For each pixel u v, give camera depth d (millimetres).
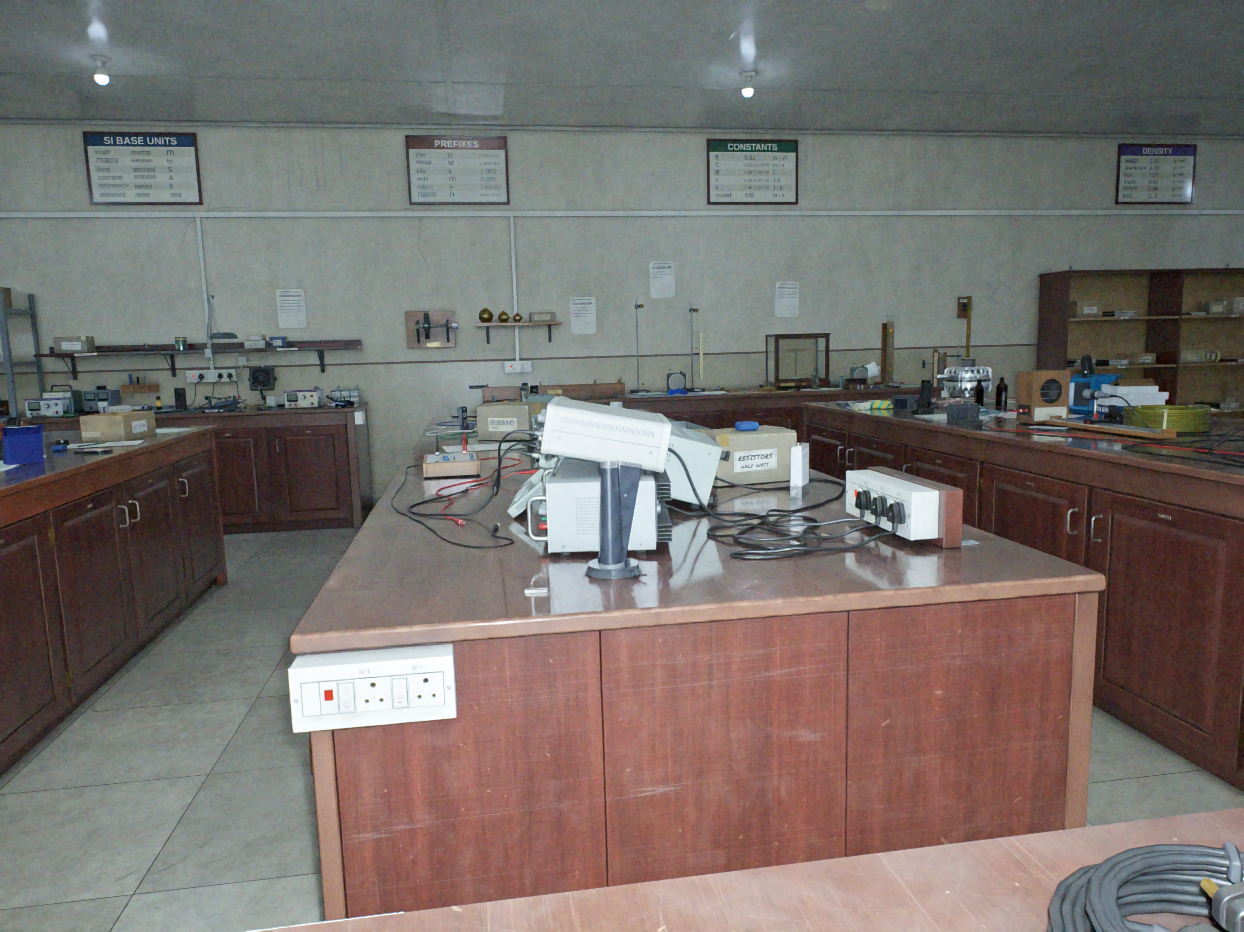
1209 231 7934
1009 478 3292
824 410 5013
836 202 7333
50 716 2871
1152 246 7862
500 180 6863
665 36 4929
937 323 7628
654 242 7132
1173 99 6534
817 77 5773
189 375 6645
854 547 1587
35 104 5916
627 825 1317
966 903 588
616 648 1276
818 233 7345
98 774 2682
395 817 1257
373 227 6764
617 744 1297
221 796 2529
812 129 7188
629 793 1311
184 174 6491
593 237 7047
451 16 4549
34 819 2429
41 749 2865
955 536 1571
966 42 5163
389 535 1813
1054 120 7105
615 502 1427
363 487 6500
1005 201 7576
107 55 4998
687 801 1328
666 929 570
